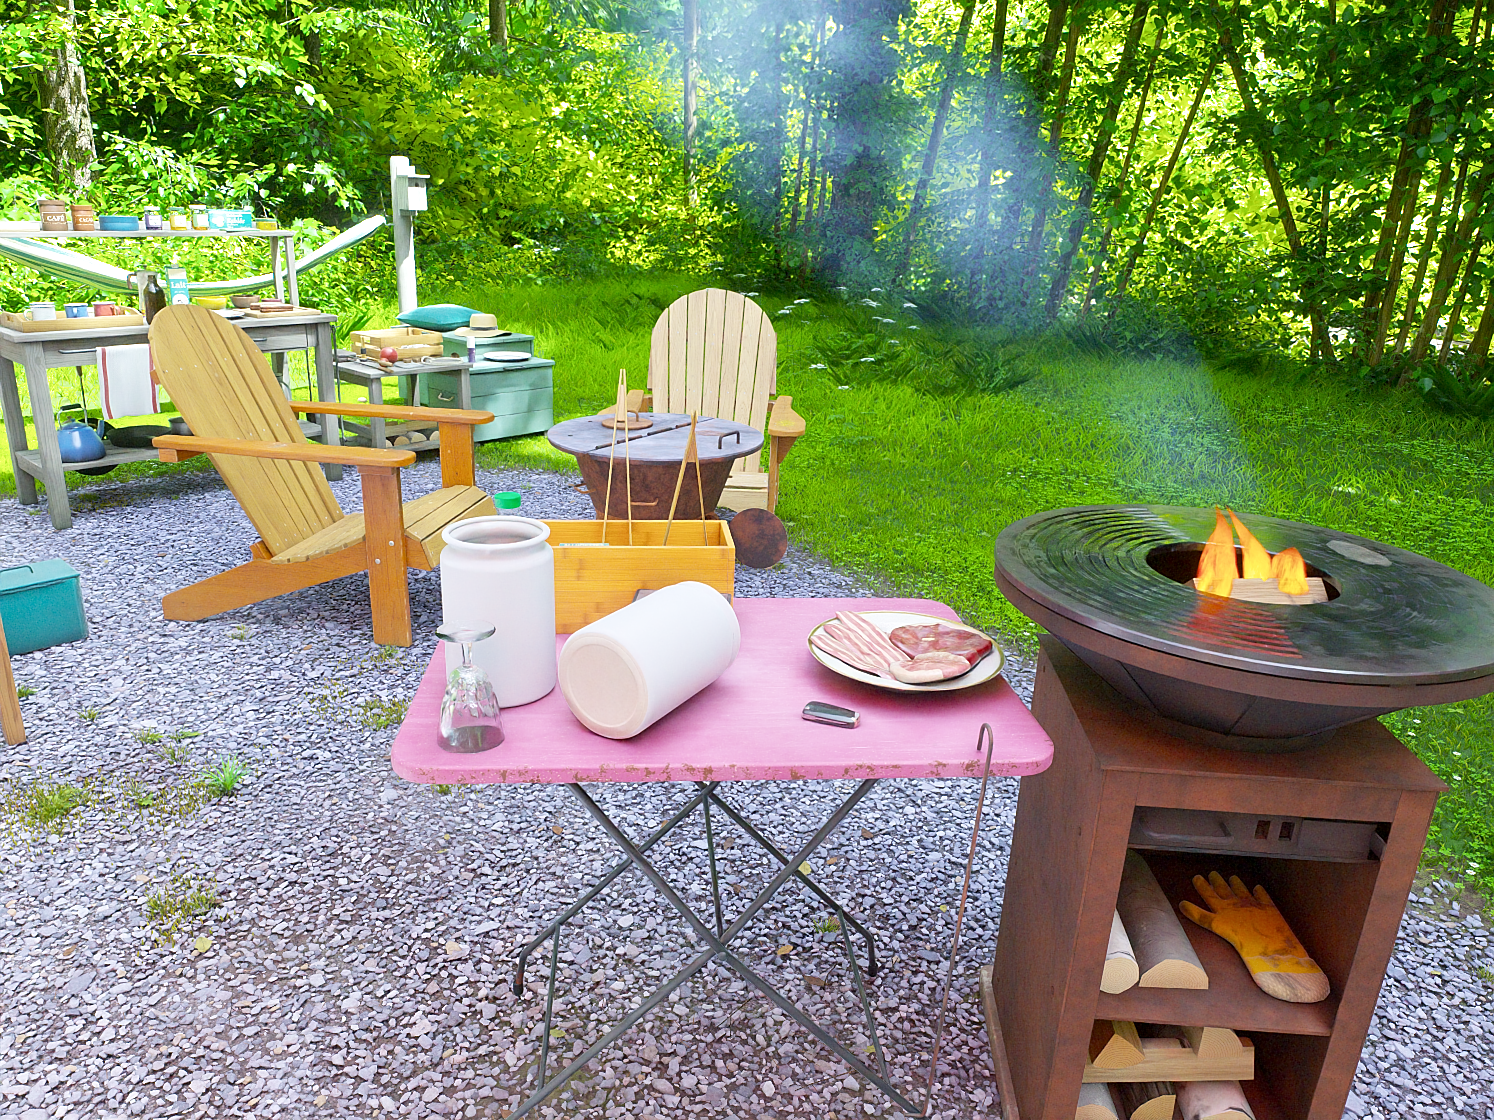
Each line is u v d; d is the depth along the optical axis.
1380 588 1.327
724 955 1.365
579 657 1.242
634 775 1.204
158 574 3.752
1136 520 1.585
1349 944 1.409
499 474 5.255
